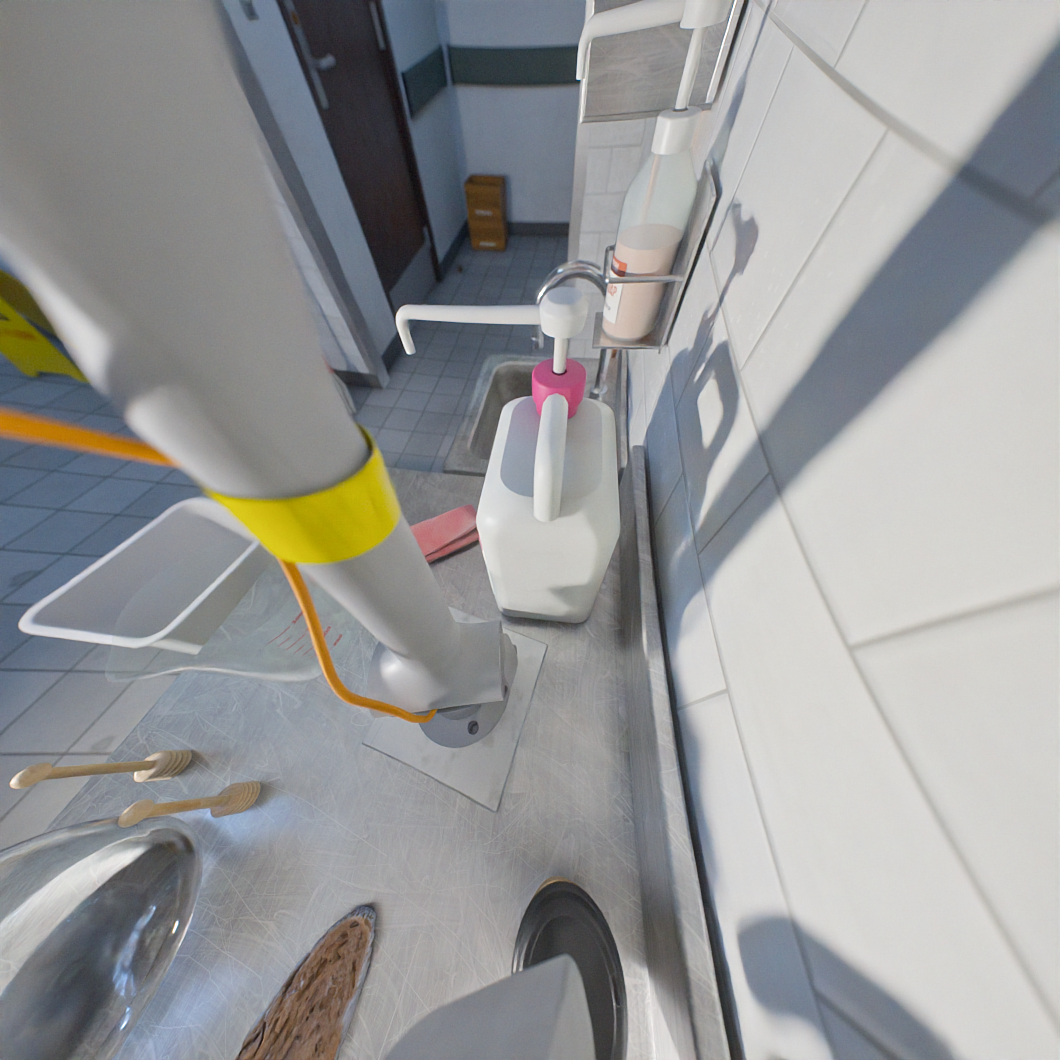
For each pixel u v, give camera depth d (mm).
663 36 436
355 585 151
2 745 1252
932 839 125
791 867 180
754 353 247
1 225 65
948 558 121
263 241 78
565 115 3266
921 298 145
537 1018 147
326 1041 287
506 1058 137
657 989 280
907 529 132
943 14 173
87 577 992
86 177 63
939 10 175
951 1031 126
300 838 348
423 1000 300
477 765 354
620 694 399
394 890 327
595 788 355
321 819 353
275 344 86
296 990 299
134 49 59
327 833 348
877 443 147
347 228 2069
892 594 135
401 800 356
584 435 313
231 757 385
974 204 137
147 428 92
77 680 1340
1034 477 107
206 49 68
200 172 67
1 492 1823
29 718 1287
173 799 372
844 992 159
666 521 377
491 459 314
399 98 2579
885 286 160
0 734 1269
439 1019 174
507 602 407
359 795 360
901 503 135
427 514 561
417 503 575
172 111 63
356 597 159
